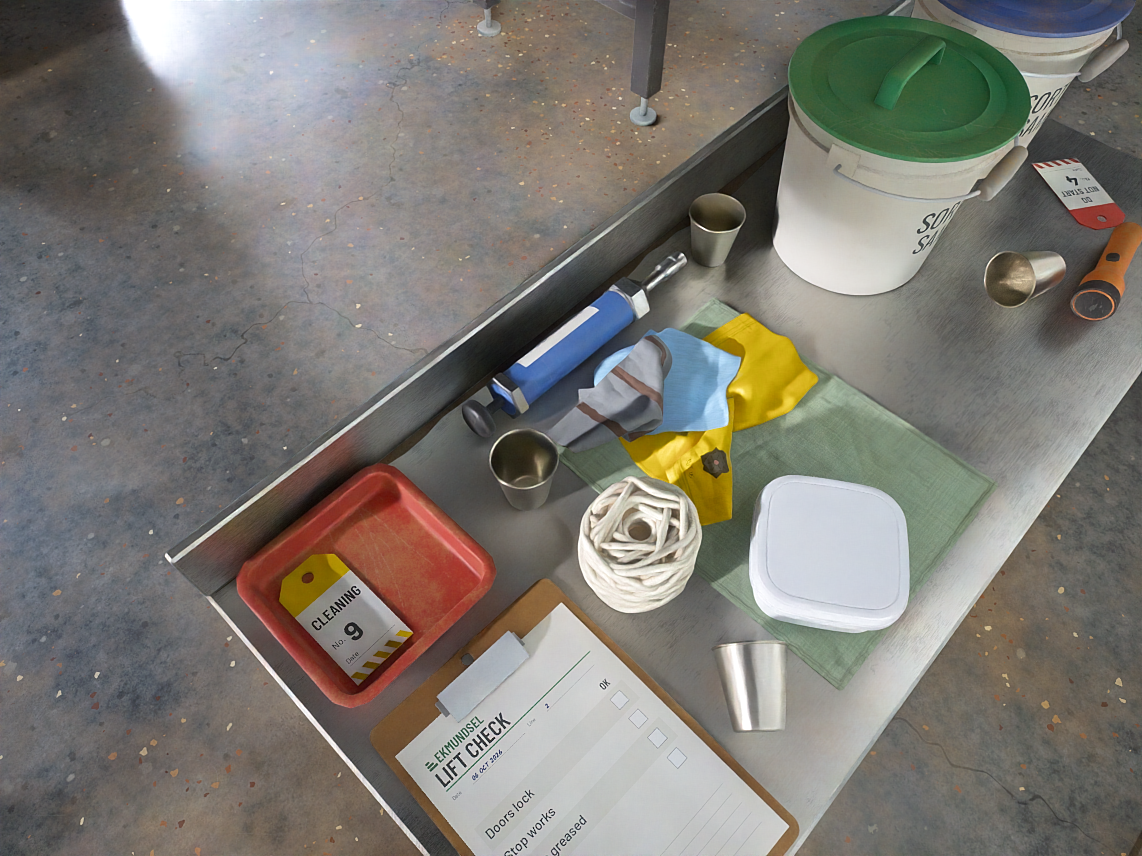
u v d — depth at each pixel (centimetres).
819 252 99.8
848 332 100.6
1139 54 277.5
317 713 75.9
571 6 294.7
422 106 263.4
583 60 276.7
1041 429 92.8
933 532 85.6
